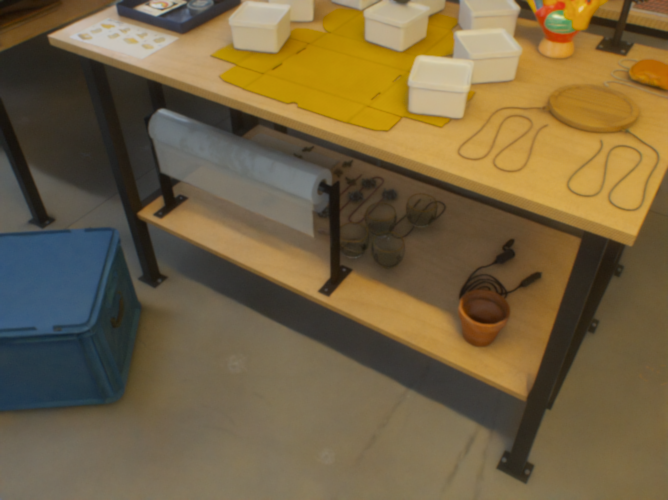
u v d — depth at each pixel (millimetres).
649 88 1351
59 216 2418
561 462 1656
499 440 1704
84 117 2947
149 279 2141
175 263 2222
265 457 1675
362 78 1390
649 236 2300
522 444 1543
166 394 1823
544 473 1634
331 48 1500
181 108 2998
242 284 2143
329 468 1650
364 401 1799
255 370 1881
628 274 2159
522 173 1131
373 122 1256
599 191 1086
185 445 1703
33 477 1640
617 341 1948
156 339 1972
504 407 1780
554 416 1757
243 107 1336
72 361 1682
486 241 1839
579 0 1383
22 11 2257
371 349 1935
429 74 1261
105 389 1772
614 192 1088
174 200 1971
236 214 1941
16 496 1603
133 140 2800
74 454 1687
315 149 2197
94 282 1708
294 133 2829
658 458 1661
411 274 1743
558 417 1754
